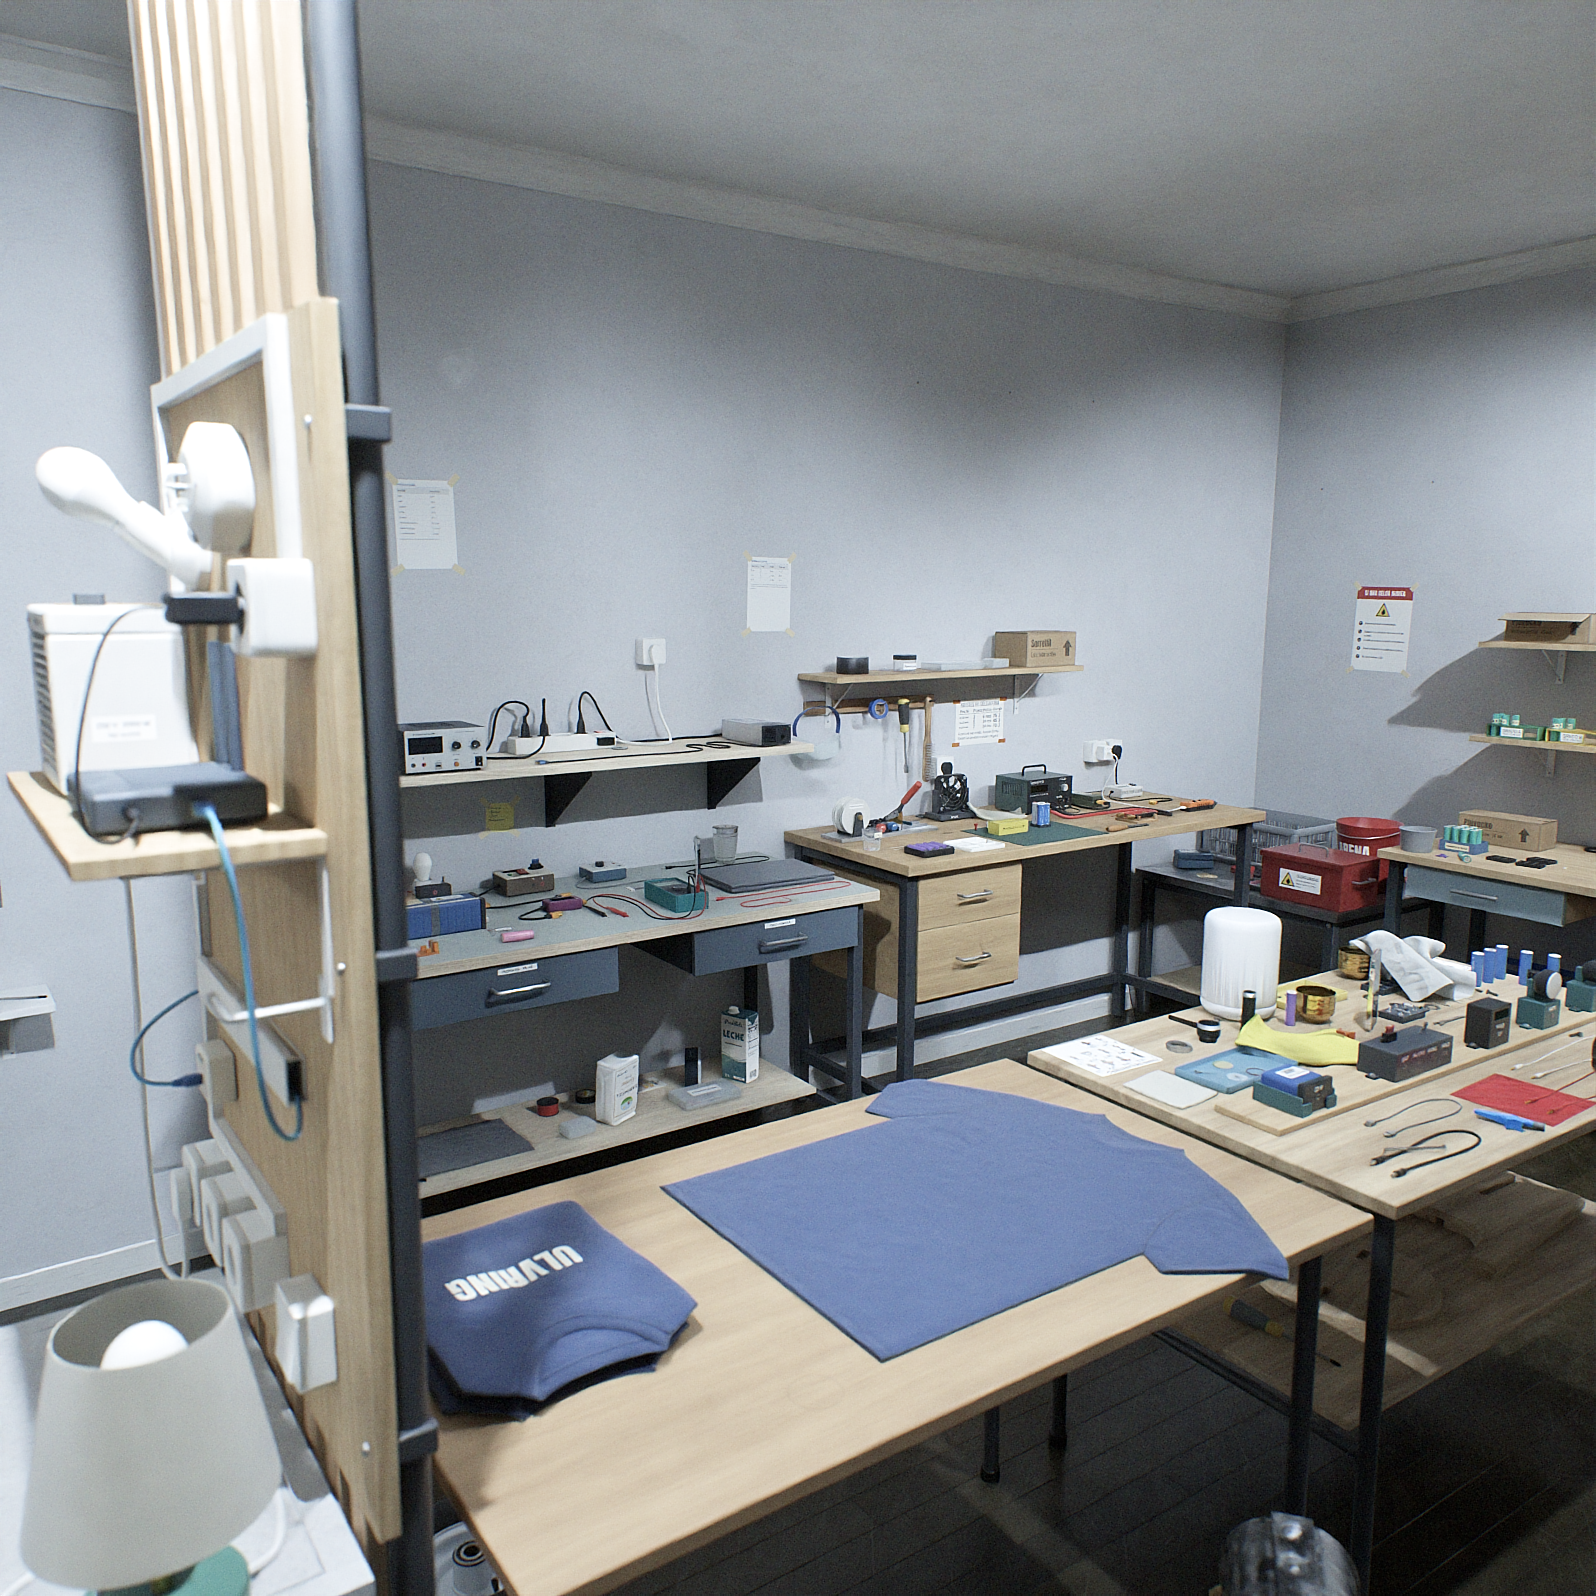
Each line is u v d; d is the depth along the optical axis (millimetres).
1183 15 2427
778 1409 1346
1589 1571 2188
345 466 930
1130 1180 1849
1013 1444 2476
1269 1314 2258
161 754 1195
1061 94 2810
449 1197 3445
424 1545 1097
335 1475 1172
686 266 3506
